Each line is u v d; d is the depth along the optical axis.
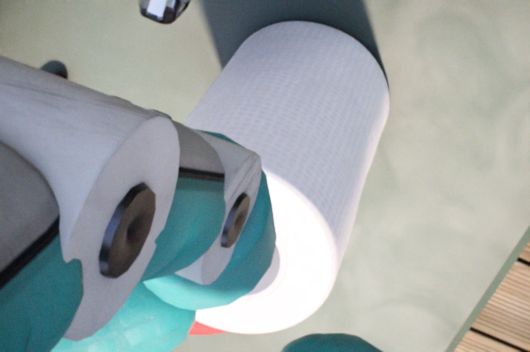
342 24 0.210
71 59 0.237
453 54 0.206
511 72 0.205
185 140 0.063
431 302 0.249
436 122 0.217
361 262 0.248
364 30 0.209
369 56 0.208
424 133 0.220
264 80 0.178
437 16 0.202
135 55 0.231
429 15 0.203
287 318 0.166
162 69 0.231
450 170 0.224
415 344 0.260
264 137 0.157
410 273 0.245
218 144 0.075
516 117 0.211
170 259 0.061
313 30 0.204
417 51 0.208
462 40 0.204
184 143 0.062
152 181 0.050
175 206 0.057
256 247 0.083
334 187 0.161
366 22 0.208
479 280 0.240
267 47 0.196
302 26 0.206
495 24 0.199
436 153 0.222
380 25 0.207
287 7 0.211
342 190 0.164
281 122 0.164
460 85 0.210
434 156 0.223
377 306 0.255
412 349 0.261
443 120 0.216
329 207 0.156
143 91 0.236
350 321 0.262
